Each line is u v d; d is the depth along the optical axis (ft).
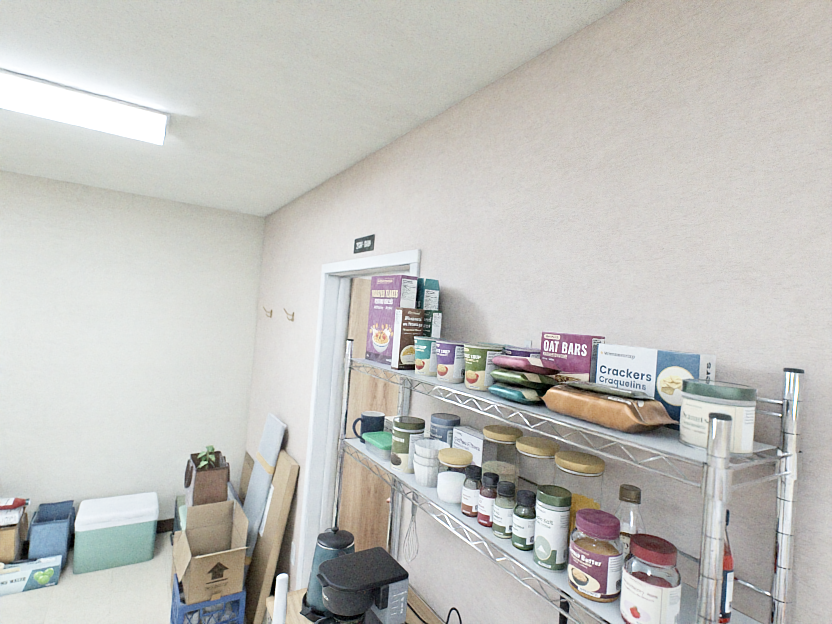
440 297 5.206
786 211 2.477
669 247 3.007
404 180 6.134
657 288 3.055
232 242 12.400
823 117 2.372
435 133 5.563
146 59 4.787
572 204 3.711
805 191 2.413
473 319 4.674
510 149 4.394
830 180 2.328
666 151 3.074
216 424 12.295
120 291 11.073
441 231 5.290
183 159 8.125
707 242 2.809
